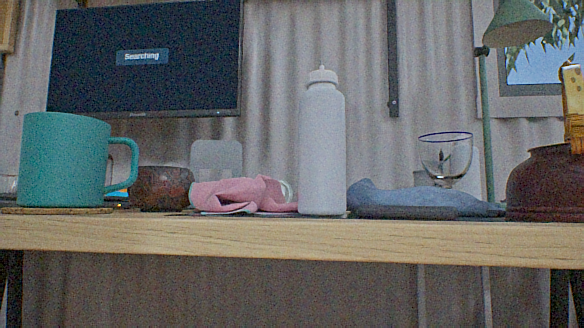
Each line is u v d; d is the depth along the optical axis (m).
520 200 0.330
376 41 0.970
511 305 0.846
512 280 0.859
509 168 0.895
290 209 0.401
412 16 0.982
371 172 0.932
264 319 0.915
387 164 0.935
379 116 0.943
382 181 0.921
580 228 0.235
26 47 1.142
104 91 0.874
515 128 0.897
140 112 0.854
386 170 0.931
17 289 0.914
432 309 0.869
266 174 0.967
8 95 1.115
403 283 0.884
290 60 1.009
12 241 0.290
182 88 0.846
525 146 0.882
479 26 0.934
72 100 0.883
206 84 0.839
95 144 0.355
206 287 0.959
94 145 0.354
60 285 1.019
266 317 0.913
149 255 0.986
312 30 1.017
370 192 0.449
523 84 0.972
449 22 0.957
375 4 0.985
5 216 0.295
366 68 0.977
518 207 0.332
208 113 0.829
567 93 0.301
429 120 0.925
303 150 0.360
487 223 0.260
